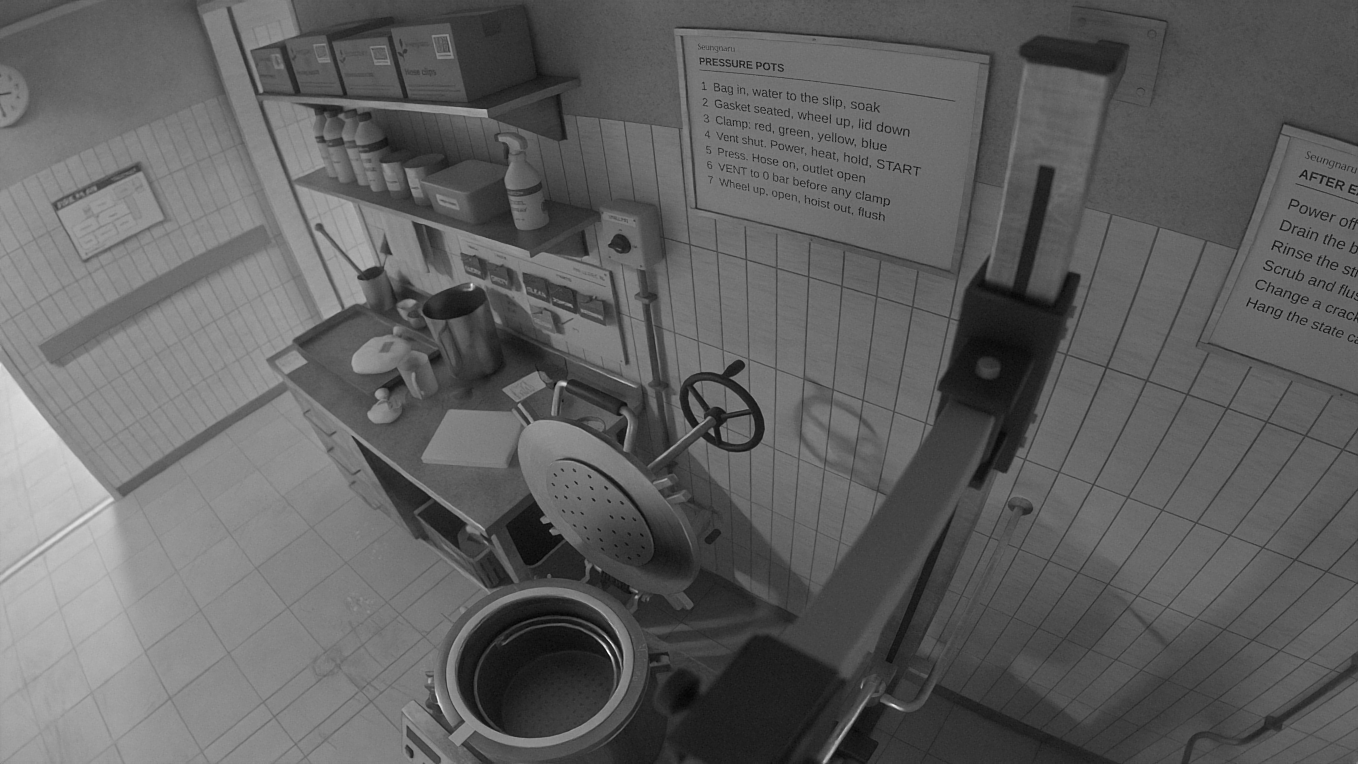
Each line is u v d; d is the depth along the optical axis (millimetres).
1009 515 1233
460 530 2240
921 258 1036
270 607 2206
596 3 1121
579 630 1309
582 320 1747
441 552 2218
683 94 1123
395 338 2055
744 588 2131
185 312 2754
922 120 897
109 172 2247
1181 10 598
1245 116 616
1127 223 794
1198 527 958
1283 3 514
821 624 358
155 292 2583
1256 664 1000
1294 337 703
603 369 1830
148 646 2029
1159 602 1095
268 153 2776
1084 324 920
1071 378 984
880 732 1724
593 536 1152
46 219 2087
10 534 2493
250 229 2882
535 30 1251
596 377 1850
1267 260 682
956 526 692
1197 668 1109
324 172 1977
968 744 1649
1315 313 667
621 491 1011
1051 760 1558
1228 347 777
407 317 2154
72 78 1967
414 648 2068
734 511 1869
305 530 2529
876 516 419
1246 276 713
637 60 1150
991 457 539
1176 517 980
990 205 914
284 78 1588
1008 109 813
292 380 2006
